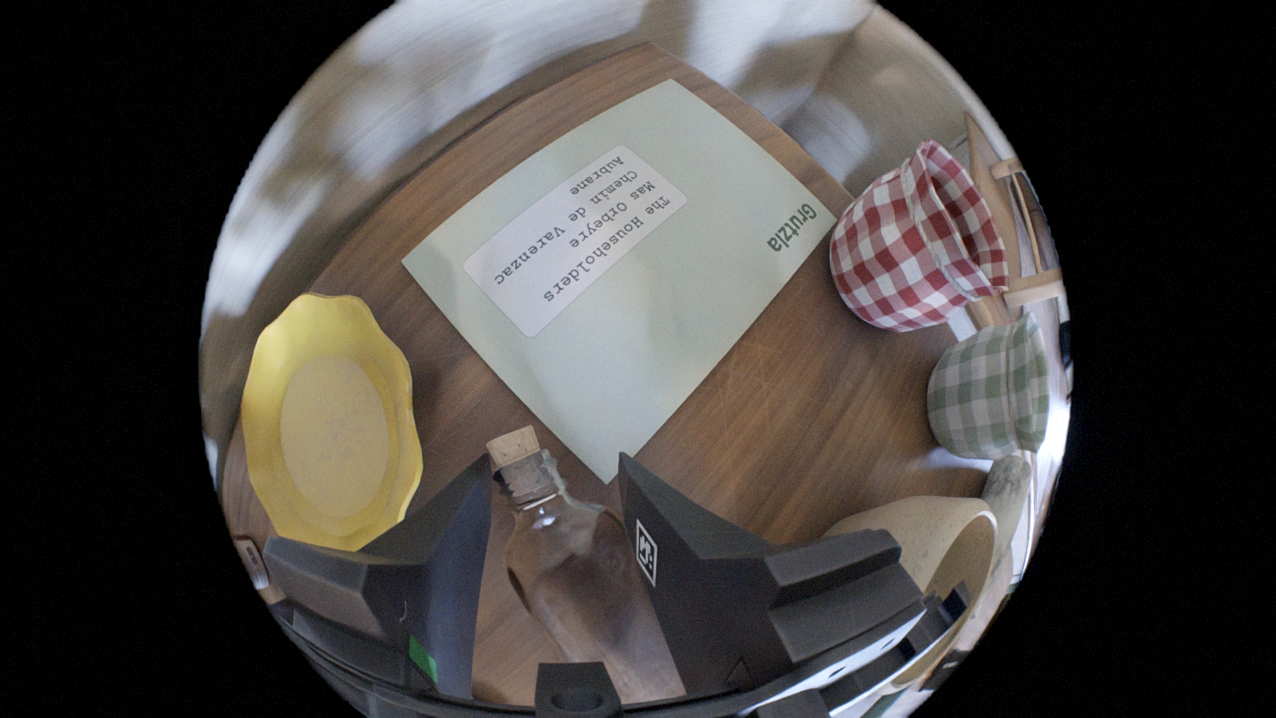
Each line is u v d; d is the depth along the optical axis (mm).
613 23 175
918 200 103
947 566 115
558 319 145
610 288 150
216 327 80
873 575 53
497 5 104
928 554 80
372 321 112
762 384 156
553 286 147
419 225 143
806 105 803
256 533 99
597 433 140
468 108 163
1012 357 108
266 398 107
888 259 126
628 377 146
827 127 814
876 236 127
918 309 130
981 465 179
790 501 150
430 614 59
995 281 105
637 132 166
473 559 90
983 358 128
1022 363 98
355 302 112
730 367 155
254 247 92
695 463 146
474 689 113
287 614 59
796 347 162
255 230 86
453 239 143
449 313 138
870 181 847
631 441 142
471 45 121
